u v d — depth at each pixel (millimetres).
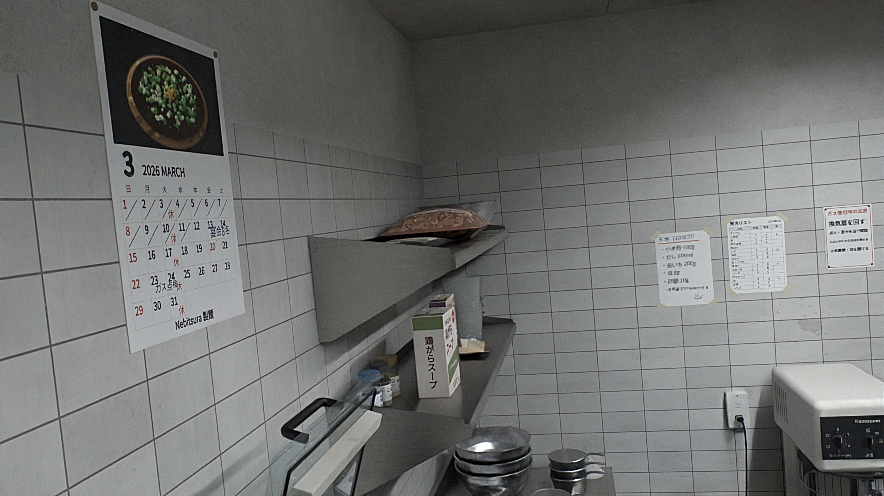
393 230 1837
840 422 1879
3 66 674
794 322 2361
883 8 2244
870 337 2321
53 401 704
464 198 2535
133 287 843
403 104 2341
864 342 2326
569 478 2241
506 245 2520
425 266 1369
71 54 769
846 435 1879
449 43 2505
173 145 952
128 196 847
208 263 1019
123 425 807
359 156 1801
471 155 2519
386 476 1415
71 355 734
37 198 704
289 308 1294
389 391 1554
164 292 905
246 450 1091
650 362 2457
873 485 2353
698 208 2391
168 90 951
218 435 1012
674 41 2366
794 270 2349
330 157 1581
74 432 730
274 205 1264
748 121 2342
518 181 2495
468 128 2514
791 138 2322
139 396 840
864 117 2277
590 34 2414
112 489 780
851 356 2336
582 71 2428
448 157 2535
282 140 1322
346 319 1406
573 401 2516
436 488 2297
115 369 801
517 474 2262
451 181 2539
